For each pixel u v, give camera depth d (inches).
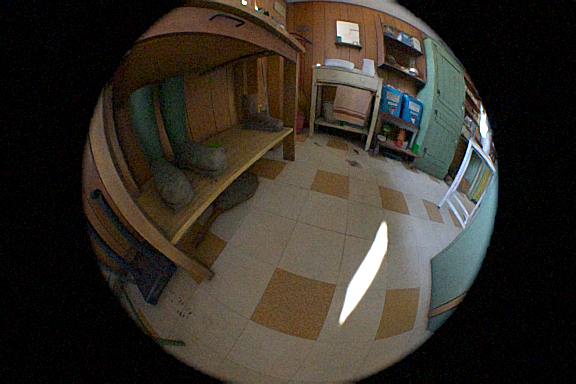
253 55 13.37
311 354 5.30
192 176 15.62
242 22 5.10
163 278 9.23
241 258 16.84
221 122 31.08
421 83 23.45
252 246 18.61
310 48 40.26
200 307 9.21
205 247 17.27
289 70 23.29
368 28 20.52
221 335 6.52
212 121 28.01
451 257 6.18
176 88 9.46
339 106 40.19
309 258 17.34
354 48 32.78
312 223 22.39
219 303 10.67
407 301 8.08
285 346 6.64
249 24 6.64
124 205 3.33
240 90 30.04
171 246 7.63
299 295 12.94
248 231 20.72
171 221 9.54
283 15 25.37
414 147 36.24
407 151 37.50
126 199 3.54
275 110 49.53
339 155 43.29
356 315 9.46
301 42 37.97
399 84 34.24
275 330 8.72
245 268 15.66
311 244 19.20
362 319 8.67
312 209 24.90
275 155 41.72
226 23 4.51
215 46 7.47
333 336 7.44
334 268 15.84
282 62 46.83
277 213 24.02
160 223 8.99
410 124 35.58
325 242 19.40
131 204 3.98
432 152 32.36
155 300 5.63
